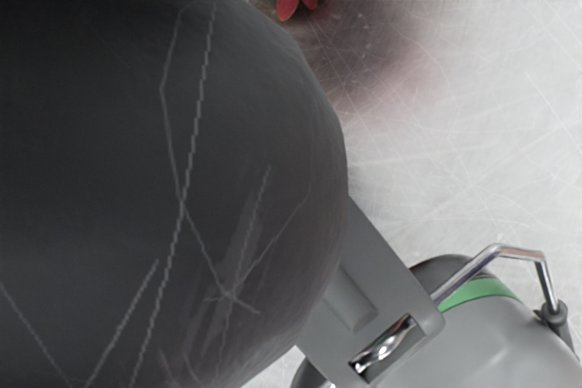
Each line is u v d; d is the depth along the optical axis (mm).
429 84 379
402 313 164
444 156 355
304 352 161
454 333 200
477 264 169
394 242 344
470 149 351
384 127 377
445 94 372
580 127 333
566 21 363
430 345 200
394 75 391
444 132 361
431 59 386
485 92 363
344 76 405
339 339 162
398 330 165
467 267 170
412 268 218
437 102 371
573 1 367
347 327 160
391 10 414
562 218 316
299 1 448
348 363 166
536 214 322
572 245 309
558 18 366
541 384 196
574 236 311
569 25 361
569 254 308
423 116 371
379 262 159
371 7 421
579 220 313
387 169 365
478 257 170
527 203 326
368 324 162
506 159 341
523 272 312
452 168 350
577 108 338
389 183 360
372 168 369
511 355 195
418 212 346
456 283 169
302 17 441
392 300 162
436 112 369
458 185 344
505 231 324
